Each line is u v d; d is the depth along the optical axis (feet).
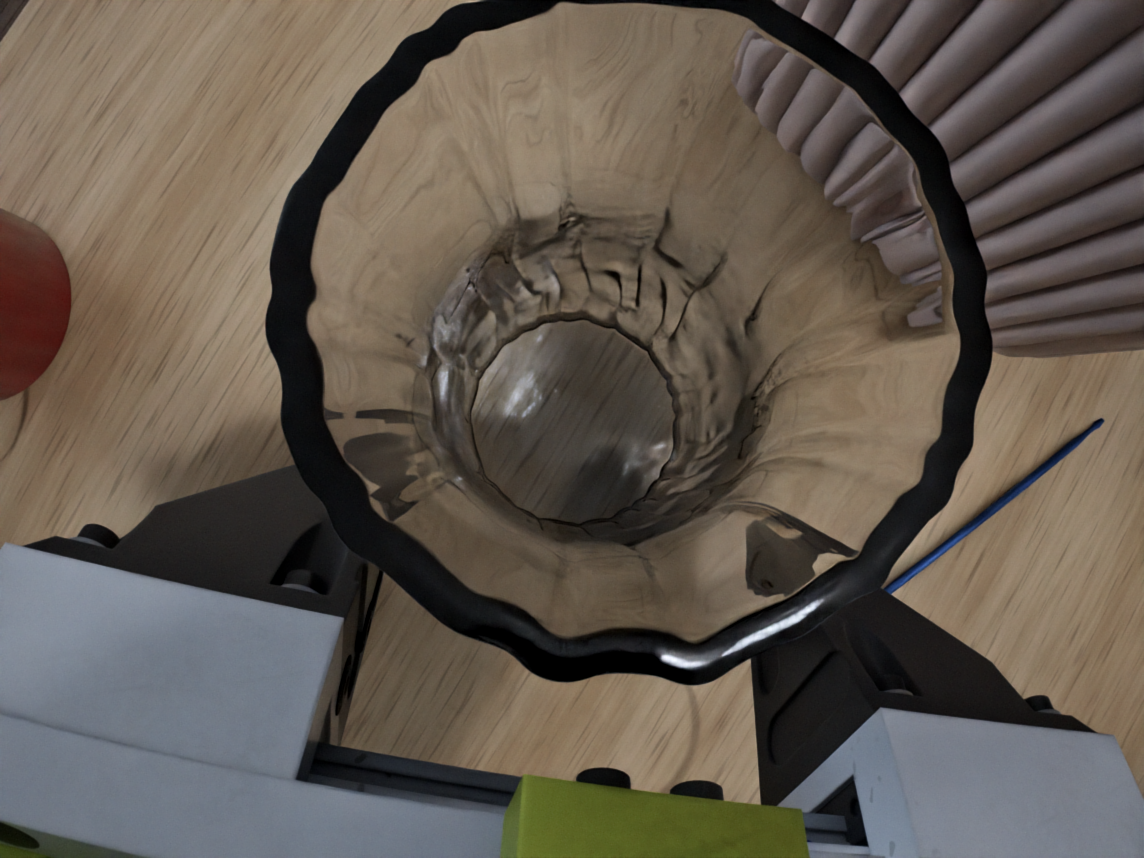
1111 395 0.913
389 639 0.867
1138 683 0.903
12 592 0.249
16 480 0.854
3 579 0.251
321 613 0.281
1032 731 0.324
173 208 0.872
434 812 0.233
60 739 0.215
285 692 0.253
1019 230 0.593
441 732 0.866
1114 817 0.296
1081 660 0.901
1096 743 0.327
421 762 0.297
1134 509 0.910
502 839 0.230
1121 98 0.405
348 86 0.886
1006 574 0.900
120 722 0.228
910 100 0.572
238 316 0.872
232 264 0.873
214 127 0.877
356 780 0.285
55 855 0.208
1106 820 0.294
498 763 0.868
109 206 0.869
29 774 0.204
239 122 0.879
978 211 0.614
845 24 0.575
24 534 0.852
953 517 0.899
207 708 0.240
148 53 0.877
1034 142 0.494
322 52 0.886
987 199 0.595
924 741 0.306
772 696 0.417
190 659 0.252
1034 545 0.902
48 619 0.246
